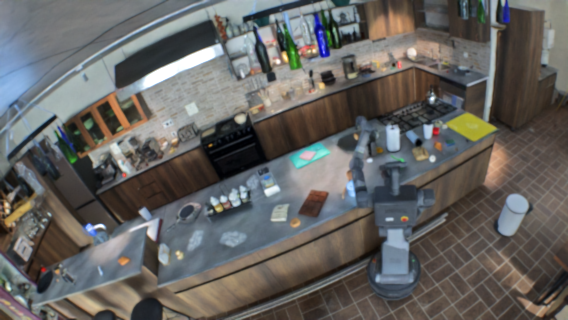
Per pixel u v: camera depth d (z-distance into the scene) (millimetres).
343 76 4637
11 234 1944
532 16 2369
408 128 2765
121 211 3818
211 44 2869
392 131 2372
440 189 2486
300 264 2268
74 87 2982
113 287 1755
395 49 4792
